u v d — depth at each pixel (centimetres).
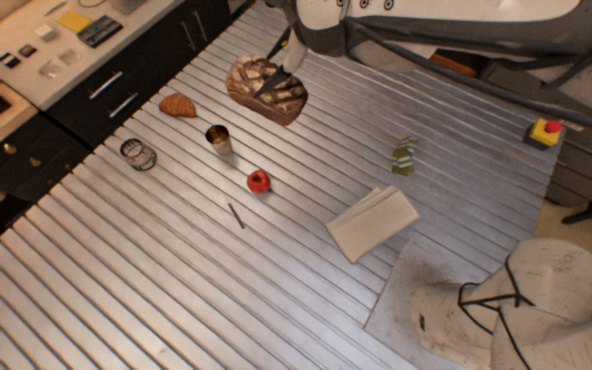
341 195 84.8
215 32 161.2
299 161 89.9
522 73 124.1
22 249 79.7
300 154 90.8
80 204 85.1
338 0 22.8
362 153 90.6
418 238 79.0
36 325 71.7
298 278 75.2
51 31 116.3
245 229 80.6
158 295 74.1
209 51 110.7
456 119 95.5
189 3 137.1
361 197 84.4
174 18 134.5
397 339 67.7
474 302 46.4
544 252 40.0
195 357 68.2
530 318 36.5
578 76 16.5
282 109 55.0
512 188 84.7
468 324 49.3
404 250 76.3
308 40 27.3
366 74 104.3
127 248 79.3
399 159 88.2
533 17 15.6
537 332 34.8
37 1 128.5
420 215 81.8
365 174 87.5
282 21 117.3
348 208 80.7
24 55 112.5
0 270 77.5
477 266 76.4
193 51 154.8
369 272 76.7
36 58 113.5
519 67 17.0
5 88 104.6
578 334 30.5
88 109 122.3
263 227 81.1
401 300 71.2
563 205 169.7
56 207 84.8
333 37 24.8
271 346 68.8
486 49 17.9
